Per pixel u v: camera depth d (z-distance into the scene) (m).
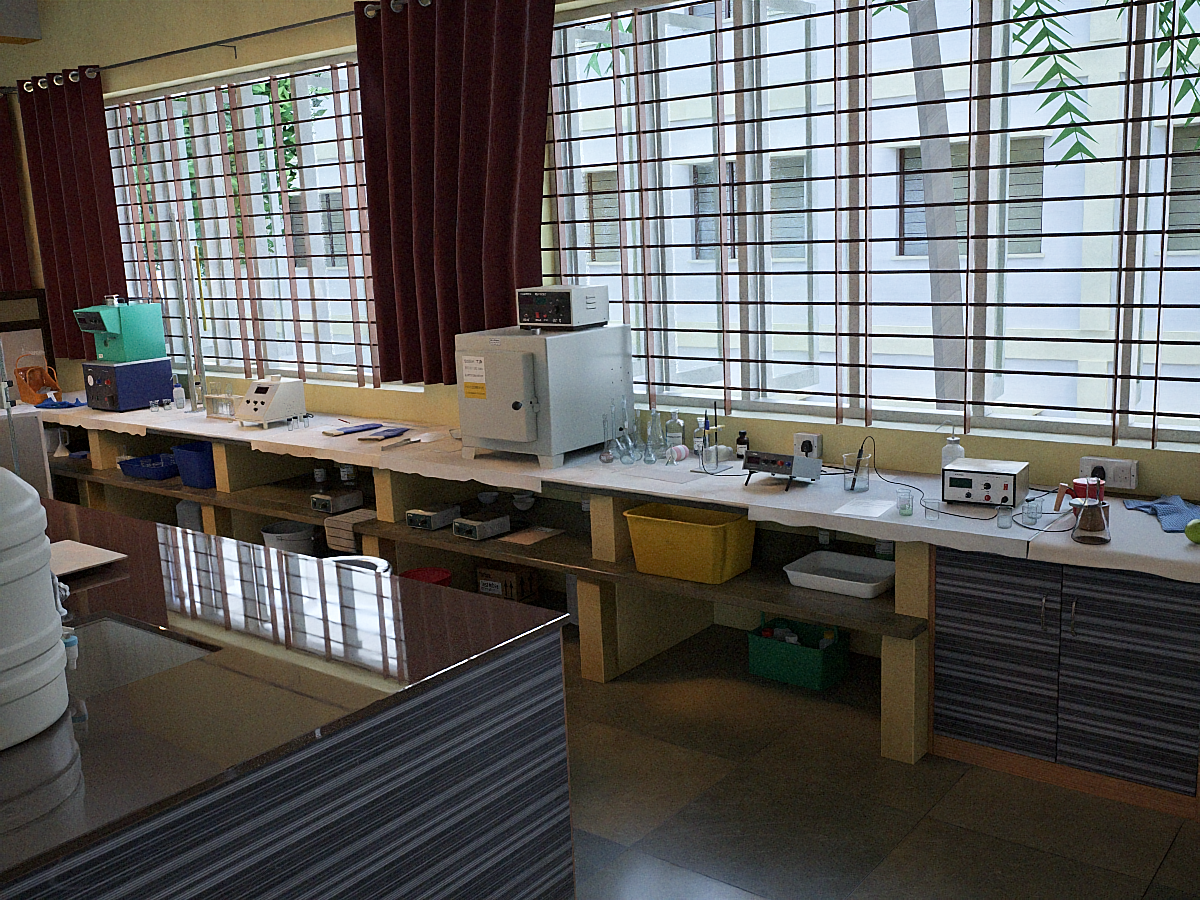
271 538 5.787
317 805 1.975
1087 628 3.312
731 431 4.733
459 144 5.289
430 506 5.051
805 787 3.519
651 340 4.928
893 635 3.564
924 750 3.685
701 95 4.550
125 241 7.611
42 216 7.605
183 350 7.467
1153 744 3.257
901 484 4.075
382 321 5.709
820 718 3.990
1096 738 3.354
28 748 1.918
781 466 4.065
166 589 2.755
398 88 5.396
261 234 6.709
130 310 6.670
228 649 2.334
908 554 3.615
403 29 5.350
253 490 5.886
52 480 7.282
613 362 4.850
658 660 4.581
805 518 3.781
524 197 5.018
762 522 4.720
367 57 5.461
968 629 3.537
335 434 5.559
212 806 1.810
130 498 6.766
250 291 6.566
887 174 4.142
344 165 5.923
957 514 3.653
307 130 6.310
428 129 5.351
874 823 3.295
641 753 3.793
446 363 5.471
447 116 5.233
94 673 2.623
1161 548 3.204
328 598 2.629
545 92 4.886
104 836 1.657
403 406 5.936
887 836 3.223
